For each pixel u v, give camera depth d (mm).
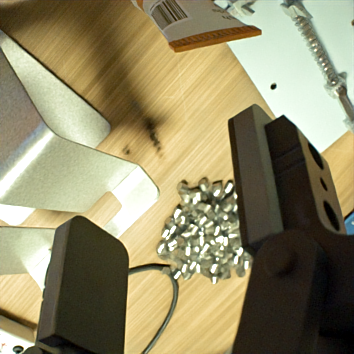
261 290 81
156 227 321
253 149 103
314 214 89
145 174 250
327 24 280
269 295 79
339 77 296
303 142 103
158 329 369
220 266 344
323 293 77
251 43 272
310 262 77
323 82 299
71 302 123
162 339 376
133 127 281
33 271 262
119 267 144
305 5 270
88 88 262
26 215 285
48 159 184
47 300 123
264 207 92
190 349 393
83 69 256
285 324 74
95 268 136
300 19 266
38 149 179
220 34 167
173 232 320
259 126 108
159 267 334
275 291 79
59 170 197
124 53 258
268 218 90
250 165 101
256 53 276
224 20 176
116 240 148
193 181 312
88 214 301
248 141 105
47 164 187
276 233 88
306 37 273
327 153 334
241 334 78
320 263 78
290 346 71
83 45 250
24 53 240
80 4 238
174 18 179
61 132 267
